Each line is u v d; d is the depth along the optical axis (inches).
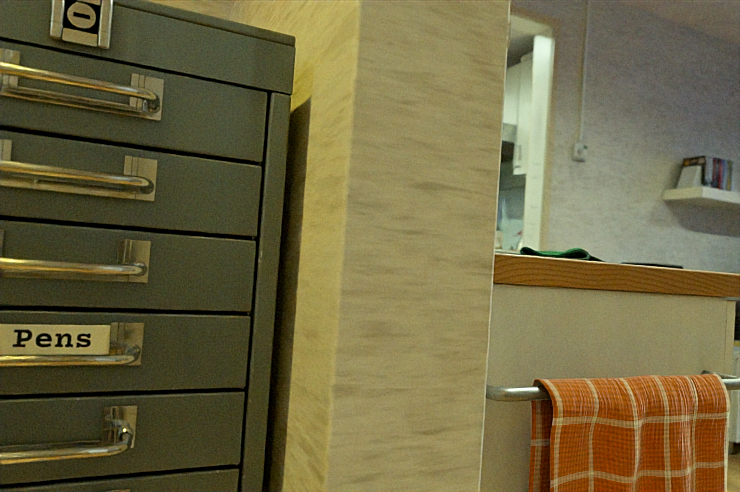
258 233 16.10
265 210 15.95
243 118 15.71
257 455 15.86
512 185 159.48
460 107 15.21
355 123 13.90
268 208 15.98
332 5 15.61
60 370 13.82
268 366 15.99
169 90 14.88
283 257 18.09
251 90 15.81
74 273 13.85
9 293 13.36
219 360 15.44
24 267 12.38
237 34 15.60
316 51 16.60
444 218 15.00
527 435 21.21
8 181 13.25
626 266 22.98
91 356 12.97
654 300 24.14
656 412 20.73
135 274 13.47
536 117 113.57
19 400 13.47
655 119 123.95
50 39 13.68
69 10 13.64
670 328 24.57
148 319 14.67
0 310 13.31
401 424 14.47
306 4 17.90
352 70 13.95
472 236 15.39
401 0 14.44
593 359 22.64
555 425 18.48
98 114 14.16
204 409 15.28
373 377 14.12
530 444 21.27
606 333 22.94
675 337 24.71
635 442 19.94
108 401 14.27
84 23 13.78
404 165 14.49
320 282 14.80
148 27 14.63
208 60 15.27
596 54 116.42
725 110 134.20
